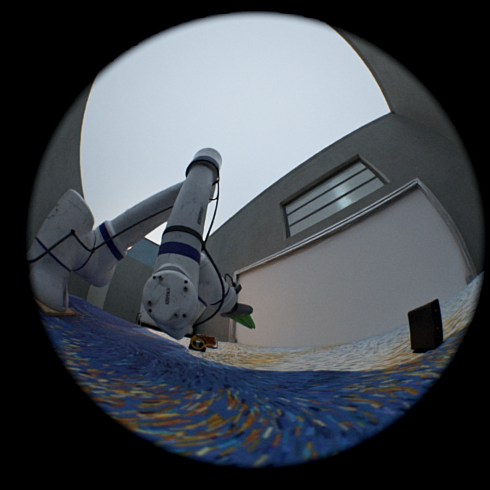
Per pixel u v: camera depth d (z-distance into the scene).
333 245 0.881
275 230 1.606
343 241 0.833
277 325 0.900
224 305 0.404
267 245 1.591
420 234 0.416
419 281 0.354
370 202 0.864
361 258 0.691
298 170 1.810
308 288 0.880
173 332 0.259
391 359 0.117
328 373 0.186
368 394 0.056
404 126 0.590
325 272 0.842
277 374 0.236
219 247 2.539
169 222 0.280
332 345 0.549
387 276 0.523
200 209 0.331
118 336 0.219
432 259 0.318
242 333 1.082
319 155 1.602
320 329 0.675
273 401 0.107
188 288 0.204
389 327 0.389
